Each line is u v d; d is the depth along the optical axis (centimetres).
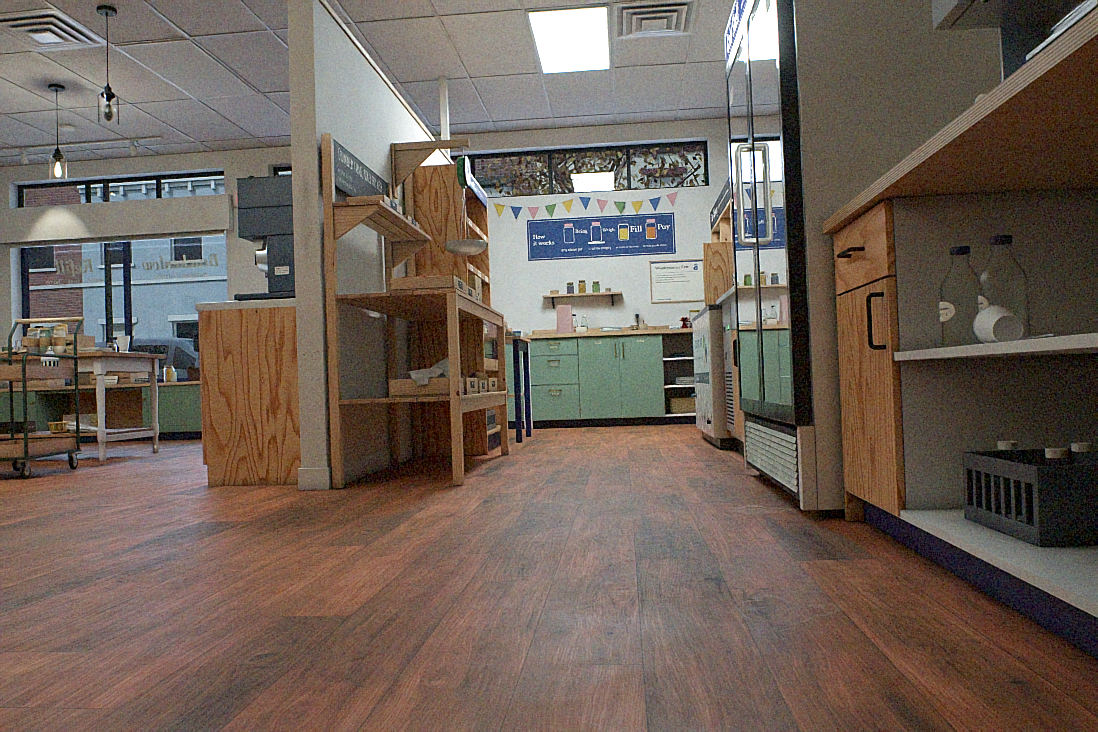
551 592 181.0
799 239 257.6
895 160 255.1
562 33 627.1
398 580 197.4
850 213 223.4
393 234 461.2
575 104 795.5
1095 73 119.7
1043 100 131.5
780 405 280.0
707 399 538.6
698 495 319.6
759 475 374.9
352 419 420.8
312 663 139.2
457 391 378.3
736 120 356.5
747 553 212.7
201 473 480.2
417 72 698.6
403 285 383.5
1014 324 157.9
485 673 131.6
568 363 805.8
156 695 126.3
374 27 607.1
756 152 309.7
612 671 130.4
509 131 871.1
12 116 760.7
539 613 164.9
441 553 227.4
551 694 121.7
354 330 429.4
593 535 245.7
